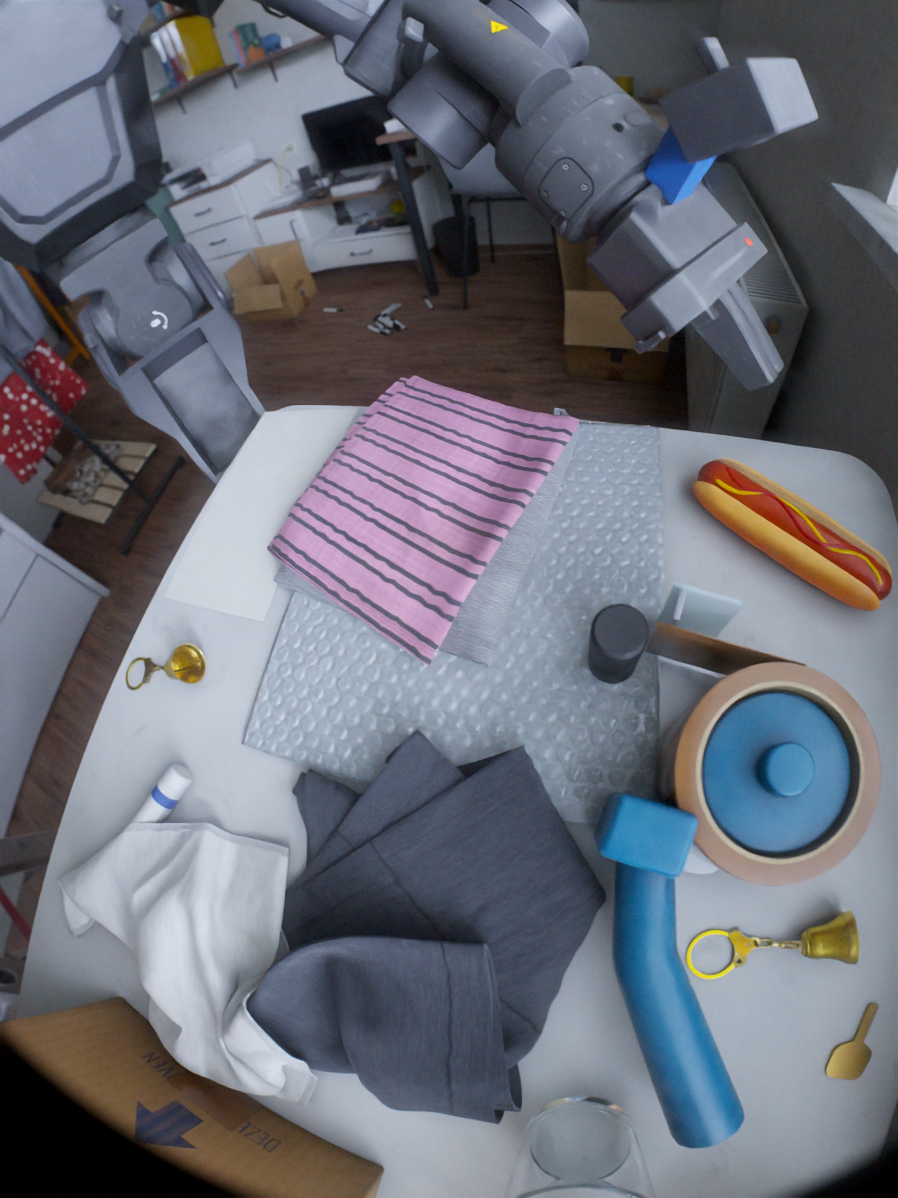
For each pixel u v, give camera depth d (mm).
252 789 222
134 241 337
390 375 1605
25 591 889
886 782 184
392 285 2049
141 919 147
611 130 179
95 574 1244
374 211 2128
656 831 150
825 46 405
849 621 241
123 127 243
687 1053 102
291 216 1823
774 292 582
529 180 212
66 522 1426
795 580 263
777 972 141
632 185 197
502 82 161
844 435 502
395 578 273
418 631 258
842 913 144
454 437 334
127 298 371
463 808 192
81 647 1078
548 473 305
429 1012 132
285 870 189
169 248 408
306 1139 93
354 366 1674
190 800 217
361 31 291
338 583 282
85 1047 81
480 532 281
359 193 1693
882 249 306
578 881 167
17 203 208
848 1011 118
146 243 349
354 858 187
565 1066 128
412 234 1672
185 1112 77
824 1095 92
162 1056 106
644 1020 116
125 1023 114
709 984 145
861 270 439
